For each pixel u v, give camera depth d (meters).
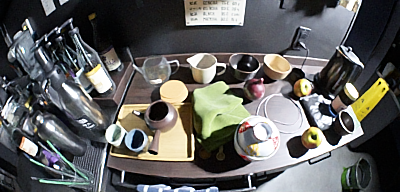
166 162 0.337
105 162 0.320
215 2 0.403
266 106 0.458
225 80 0.539
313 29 0.465
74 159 0.288
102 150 0.334
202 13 0.434
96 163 0.301
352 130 0.305
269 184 0.922
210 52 0.579
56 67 0.190
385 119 0.491
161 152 0.350
